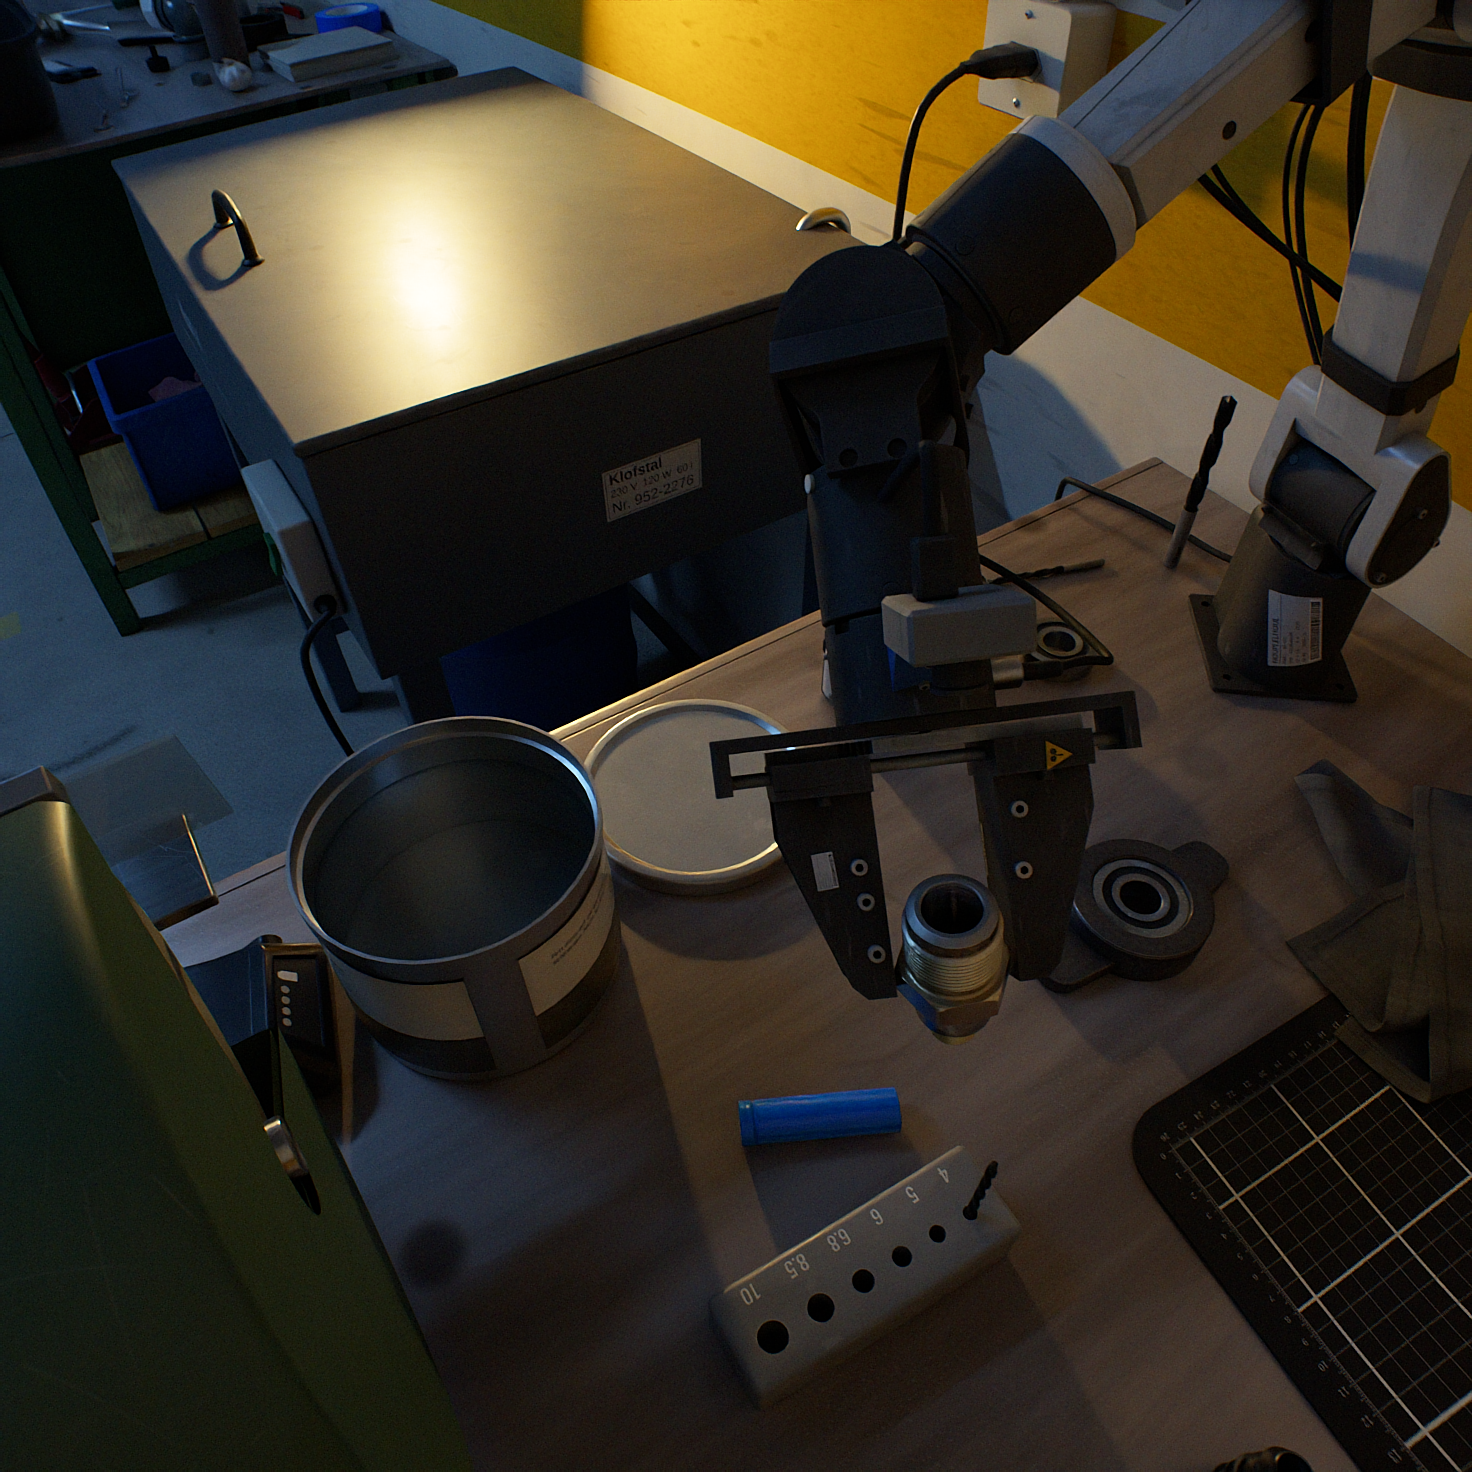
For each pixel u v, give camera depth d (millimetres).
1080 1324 393
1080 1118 451
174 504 1989
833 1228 390
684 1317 399
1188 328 750
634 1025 484
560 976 436
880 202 970
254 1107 256
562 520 887
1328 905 523
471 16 1530
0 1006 172
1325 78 325
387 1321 282
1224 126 332
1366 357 480
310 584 847
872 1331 367
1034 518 753
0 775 1743
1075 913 500
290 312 855
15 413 1624
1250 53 318
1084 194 327
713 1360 388
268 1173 232
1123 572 709
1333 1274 398
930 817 566
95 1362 154
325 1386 180
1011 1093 459
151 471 1923
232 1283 165
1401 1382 371
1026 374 906
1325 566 566
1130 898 529
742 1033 480
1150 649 656
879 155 944
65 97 1596
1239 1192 423
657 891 534
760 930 518
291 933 520
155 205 1052
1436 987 468
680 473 928
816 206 1051
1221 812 566
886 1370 384
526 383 782
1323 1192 421
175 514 1984
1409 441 492
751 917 523
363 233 967
